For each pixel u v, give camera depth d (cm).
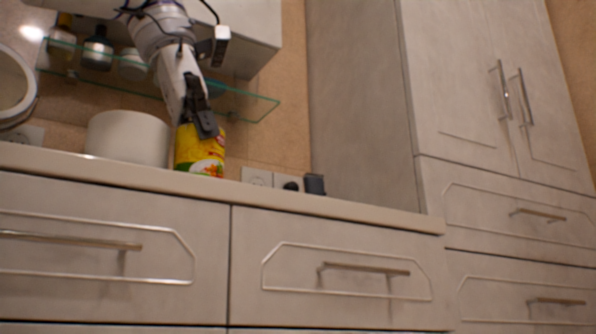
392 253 81.7
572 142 132.5
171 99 79.2
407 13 114.2
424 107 105.7
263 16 120.2
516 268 102.9
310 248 73.7
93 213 59.6
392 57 112.6
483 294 95.2
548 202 117.1
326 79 135.0
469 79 117.9
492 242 101.8
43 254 55.3
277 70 139.3
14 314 52.0
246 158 123.9
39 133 99.8
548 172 121.5
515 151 117.4
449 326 82.6
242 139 125.3
